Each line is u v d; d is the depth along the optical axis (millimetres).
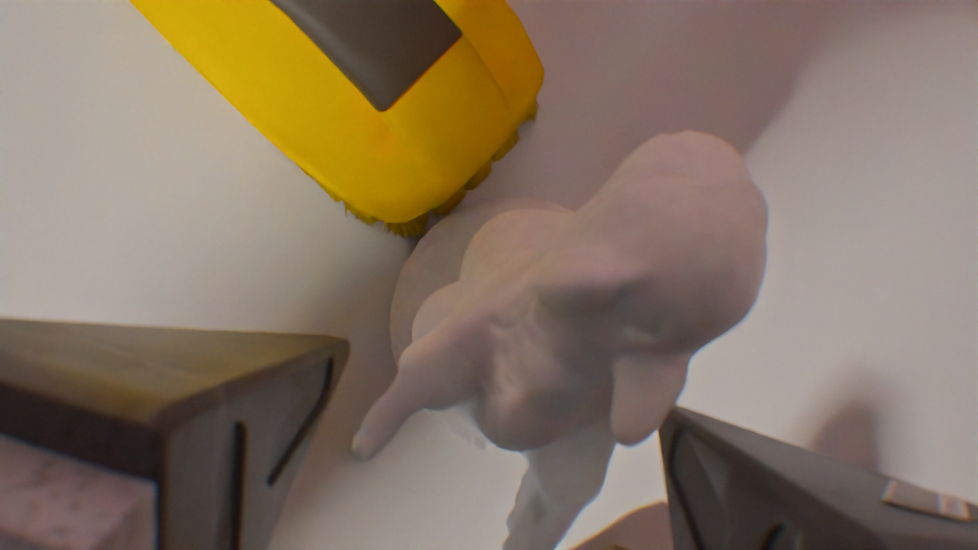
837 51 190
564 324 76
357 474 186
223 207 188
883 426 187
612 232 71
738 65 190
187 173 188
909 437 187
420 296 174
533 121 189
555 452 93
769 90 189
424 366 93
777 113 189
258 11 148
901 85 190
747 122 189
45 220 187
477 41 149
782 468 62
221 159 188
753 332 188
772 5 190
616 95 189
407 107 127
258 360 65
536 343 81
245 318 187
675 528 80
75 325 59
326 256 188
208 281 187
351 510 186
